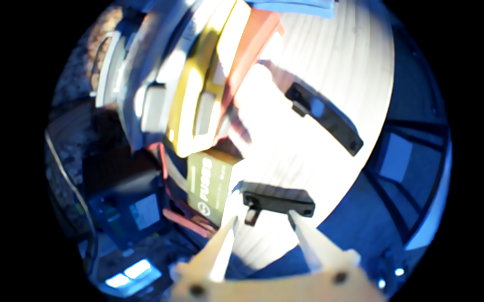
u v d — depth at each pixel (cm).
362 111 10.1
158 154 28.2
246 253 22.6
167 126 10.3
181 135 9.8
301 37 10.7
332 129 11.6
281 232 17.8
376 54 6.7
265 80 14.2
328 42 9.5
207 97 9.3
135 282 68.3
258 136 16.2
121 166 21.2
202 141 12.1
